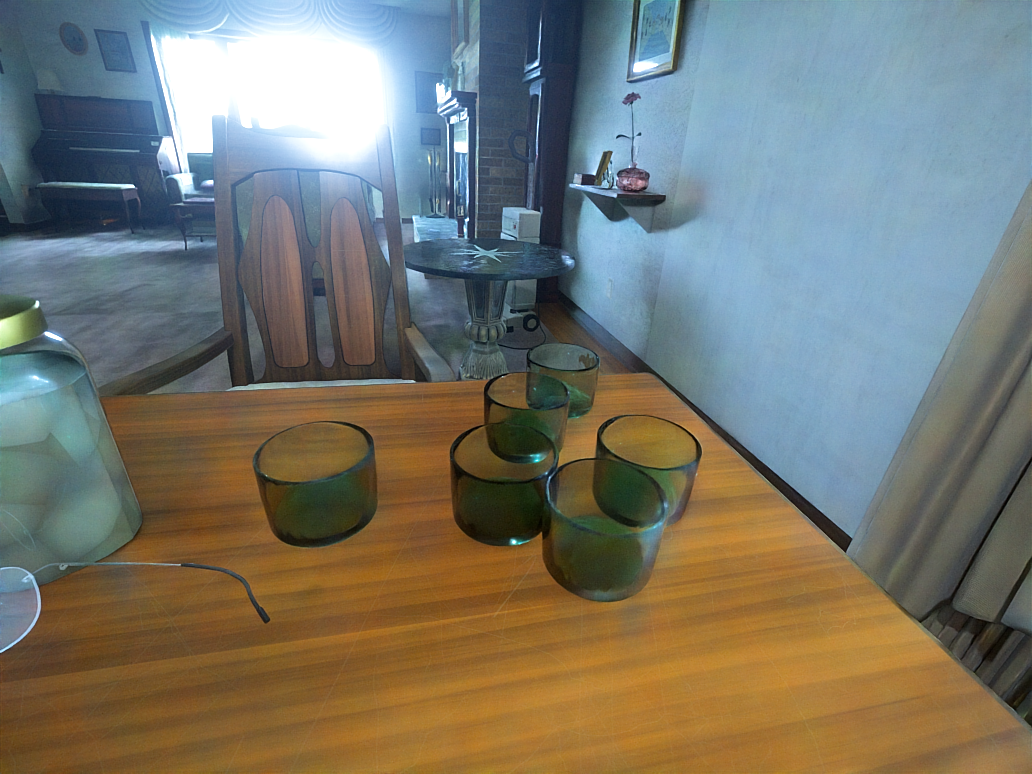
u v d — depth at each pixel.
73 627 0.288
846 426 1.341
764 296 1.609
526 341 2.823
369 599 0.315
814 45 1.363
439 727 0.248
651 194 2.125
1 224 5.296
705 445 0.506
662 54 2.085
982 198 0.999
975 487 0.819
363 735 0.243
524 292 2.883
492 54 3.439
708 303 1.901
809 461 1.472
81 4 5.106
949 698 0.275
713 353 1.890
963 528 0.850
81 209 5.581
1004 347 0.751
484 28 3.360
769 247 1.574
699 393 1.996
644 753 0.242
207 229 4.633
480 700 0.261
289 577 0.328
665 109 2.107
